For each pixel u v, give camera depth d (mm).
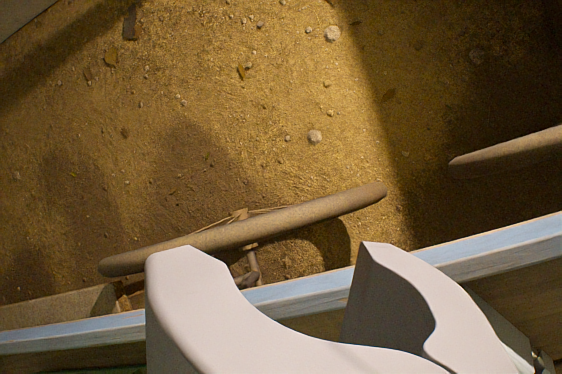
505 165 604
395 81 1163
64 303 1150
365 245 185
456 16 1094
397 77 1160
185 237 722
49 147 1650
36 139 1676
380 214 1192
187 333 113
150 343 135
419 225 1155
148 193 1472
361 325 176
